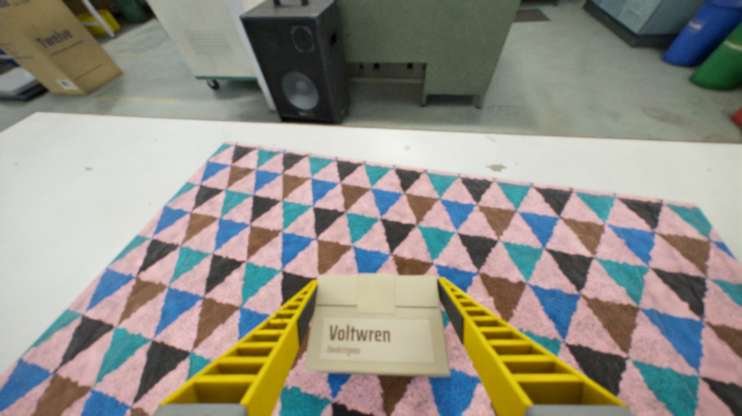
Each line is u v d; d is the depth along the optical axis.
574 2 2.830
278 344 0.096
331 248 0.215
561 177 0.253
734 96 1.542
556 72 1.879
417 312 0.140
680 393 0.142
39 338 0.185
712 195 0.228
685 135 1.358
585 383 0.073
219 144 0.328
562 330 0.165
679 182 0.239
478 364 0.097
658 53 1.950
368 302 0.145
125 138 0.352
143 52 2.765
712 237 0.198
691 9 1.798
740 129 1.358
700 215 0.211
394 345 0.131
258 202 0.254
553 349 0.159
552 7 2.780
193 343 0.175
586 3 2.647
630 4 2.041
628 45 2.072
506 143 0.291
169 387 0.160
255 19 1.111
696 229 0.204
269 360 0.088
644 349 0.156
